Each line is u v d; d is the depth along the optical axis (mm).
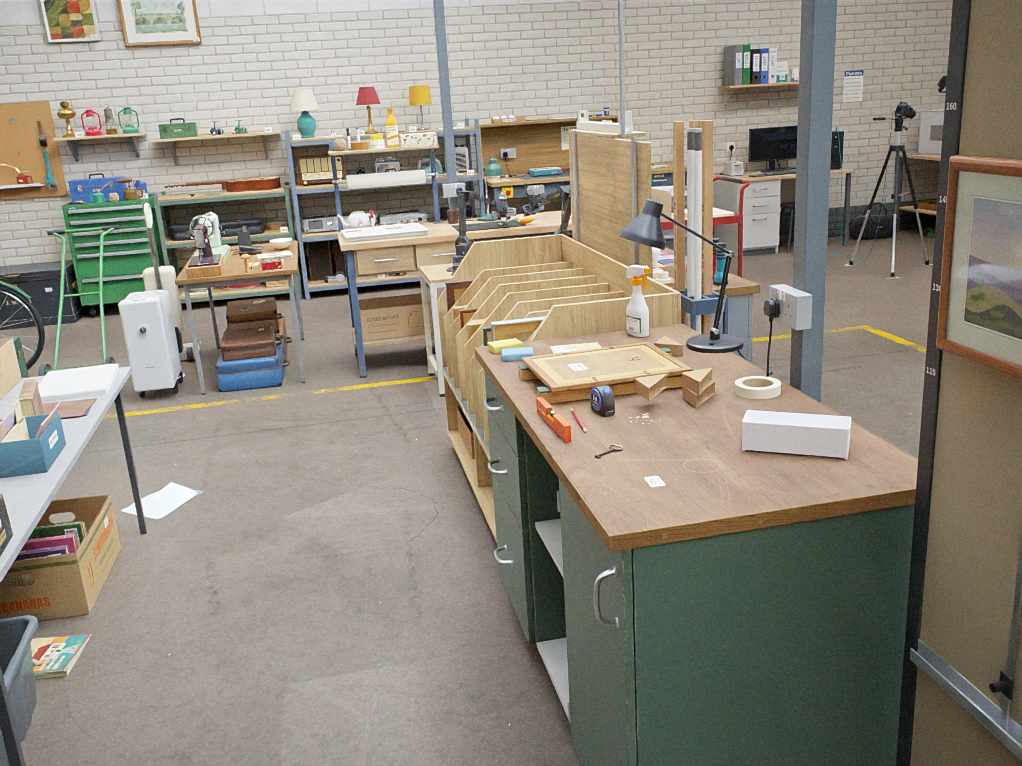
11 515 2417
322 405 5409
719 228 9395
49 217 8202
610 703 1911
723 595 1768
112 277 7972
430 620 3129
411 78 8521
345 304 8043
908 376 5291
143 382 5619
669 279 3679
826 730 1915
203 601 3339
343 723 2640
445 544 3650
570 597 2157
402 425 5000
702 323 3323
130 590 3448
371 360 6276
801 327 2336
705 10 8919
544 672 2814
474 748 2507
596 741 2073
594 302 3032
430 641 3009
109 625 3221
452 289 4247
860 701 1913
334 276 8498
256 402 5537
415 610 3196
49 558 3214
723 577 1756
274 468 4517
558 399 2396
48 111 7948
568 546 2115
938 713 1772
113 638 3139
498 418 2833
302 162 8147
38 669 2950
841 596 1828
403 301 6315
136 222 7923
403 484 4239
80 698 2828
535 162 8952
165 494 4209
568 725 2575
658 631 1759
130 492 4337
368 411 5257
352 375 5961
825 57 2199
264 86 8277
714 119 9238
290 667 2917
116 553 3704
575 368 2504
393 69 8467
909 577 1804
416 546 3649
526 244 4430
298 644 3038
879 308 6820
